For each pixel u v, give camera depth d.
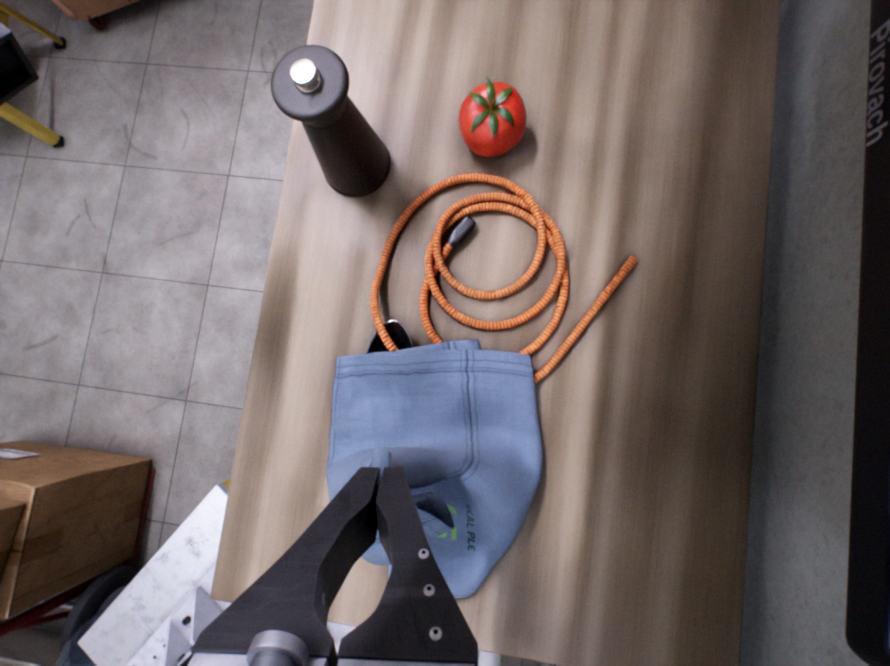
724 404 0.337
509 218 0.367
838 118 0.308
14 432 1.172
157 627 0.619
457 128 0.379
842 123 0.304
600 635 0.327
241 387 1.135
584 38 0.379
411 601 0.135
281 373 0.368
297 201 0.384
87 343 1.183
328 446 0.358
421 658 0.120
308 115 0.271
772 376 0.344
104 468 0.990
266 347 0.372
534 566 0.336
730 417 0.336
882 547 0.134
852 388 0.269
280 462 0.360
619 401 0.344
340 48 0.396
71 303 1.200
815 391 0.298
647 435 0.339
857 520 0.144
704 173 0.358
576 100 0.373
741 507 0.328
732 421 0.335
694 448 0.335
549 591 0.333
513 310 0.358
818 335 0.302
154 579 0.626
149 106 1.246
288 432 0.362
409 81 0.387
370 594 0.343
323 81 0.272
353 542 0.171
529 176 0.369
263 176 1.194
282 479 0.358
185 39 1.260
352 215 0.378
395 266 0.370
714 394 0.339
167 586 0.624
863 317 0.151
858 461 0.146
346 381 0.351
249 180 1.196
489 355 0.333
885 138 0.151
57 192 1.240
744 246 0.349
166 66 1.256
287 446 0.361
